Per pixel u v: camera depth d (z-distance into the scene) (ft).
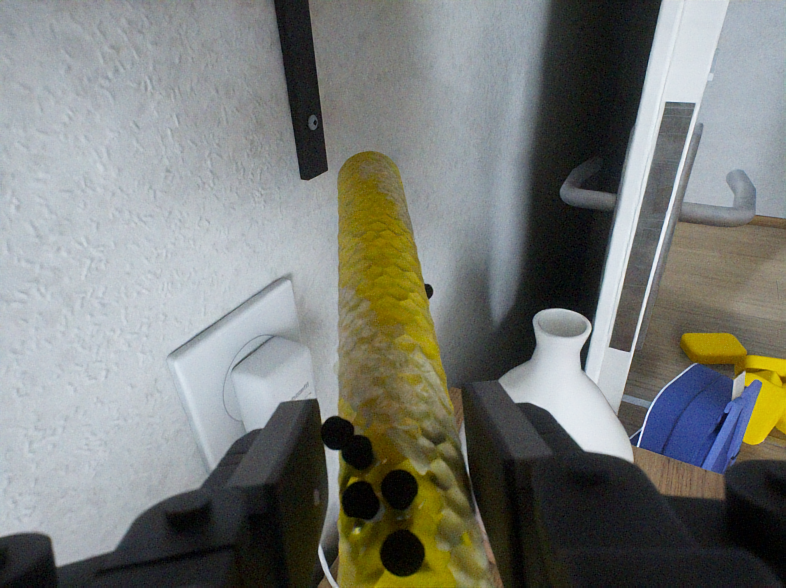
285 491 0.223
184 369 0.779
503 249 2.322
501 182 2.062
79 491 0.705
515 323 2.906
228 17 0.740
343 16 0.963
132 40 0.627
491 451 0.235
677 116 1.290
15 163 0.548
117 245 0.669
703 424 3.778
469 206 1.800
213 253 0.814
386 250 0.476
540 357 1.101
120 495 0.766
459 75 1.475
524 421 0.248
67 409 0.662
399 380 0.347
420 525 0.271
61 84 0.570
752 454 5.026
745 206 1.496
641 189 1.415
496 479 0.229
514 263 2.563
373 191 0.568
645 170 1.388
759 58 8.196
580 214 4.090
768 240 8.788
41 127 0.562
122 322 0.701
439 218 1.588
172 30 0.669
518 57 1.890
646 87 1.256
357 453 0.288
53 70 0.560
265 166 0.872
